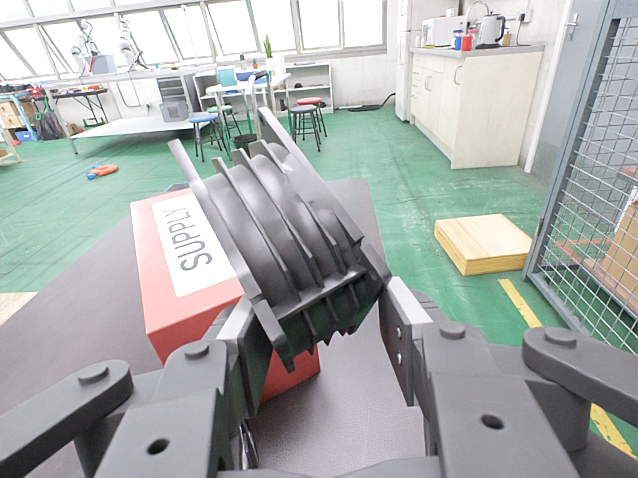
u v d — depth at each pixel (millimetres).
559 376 55
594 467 55
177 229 314
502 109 2521
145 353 342
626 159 1679
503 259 1523
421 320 75
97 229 2354
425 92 3469
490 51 2317
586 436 58
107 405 57
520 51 2309
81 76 3948
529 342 60
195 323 212
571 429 57
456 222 1805
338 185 697
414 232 1950
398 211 2199
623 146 1692
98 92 5442
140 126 4645
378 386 288
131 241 559
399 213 2173
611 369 51
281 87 5510
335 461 238
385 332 102
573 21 1986
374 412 268
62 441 50
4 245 2261
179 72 3866
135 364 330
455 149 2701
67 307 418
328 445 249
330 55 5330
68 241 2229
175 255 273
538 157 2446
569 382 53
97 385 58
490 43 2375
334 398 281
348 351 323
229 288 229
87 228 2383
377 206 2291
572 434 57
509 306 1371
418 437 248
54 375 326
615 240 1267
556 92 2198
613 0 914
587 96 1041
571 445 58
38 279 1850
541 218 1315
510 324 1287
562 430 57
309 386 293
